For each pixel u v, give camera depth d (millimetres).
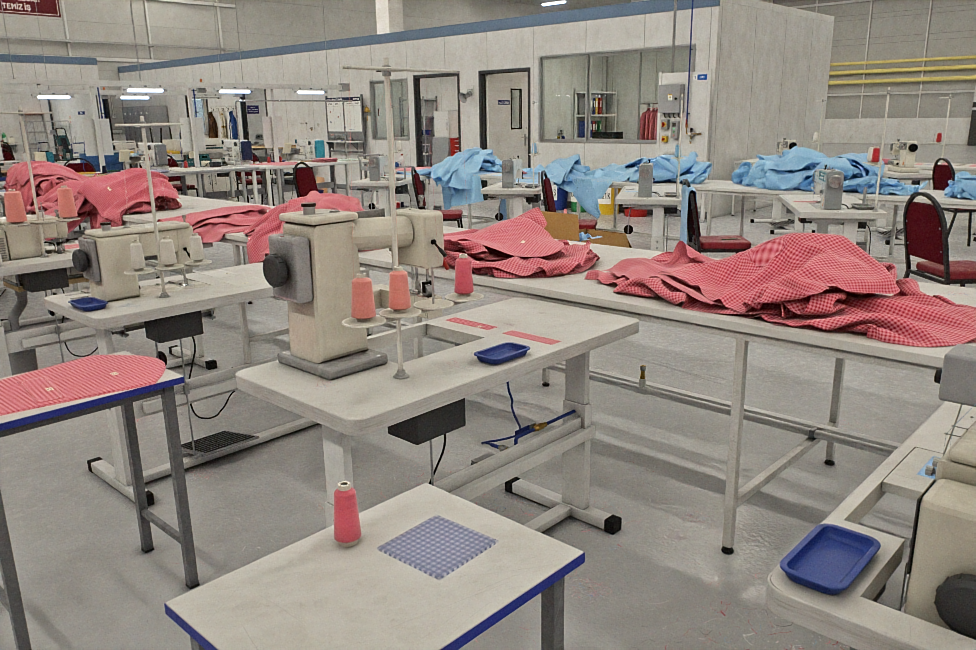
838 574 1152
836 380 3168
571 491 2848
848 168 6429
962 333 2189
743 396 2481
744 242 5835
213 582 1271
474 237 3483
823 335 2250
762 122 11563
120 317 2784
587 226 6894
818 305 2321
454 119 18738
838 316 2352
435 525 1429
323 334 2082
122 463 3045
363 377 2075
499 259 3256
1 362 3933
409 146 14613
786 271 2540
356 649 1106
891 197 6139
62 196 3925
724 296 2528
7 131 17783
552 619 1360
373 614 1183
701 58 10397
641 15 10863
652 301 2688
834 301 2339
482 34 12871
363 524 1445
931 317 2312
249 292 3143
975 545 1037
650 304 2646
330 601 1217
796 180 6742
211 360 4649
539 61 12187
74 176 6649
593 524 2798
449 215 7817
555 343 2352
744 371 2455
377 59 14730
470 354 2260
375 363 2153
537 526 2728
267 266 2020
